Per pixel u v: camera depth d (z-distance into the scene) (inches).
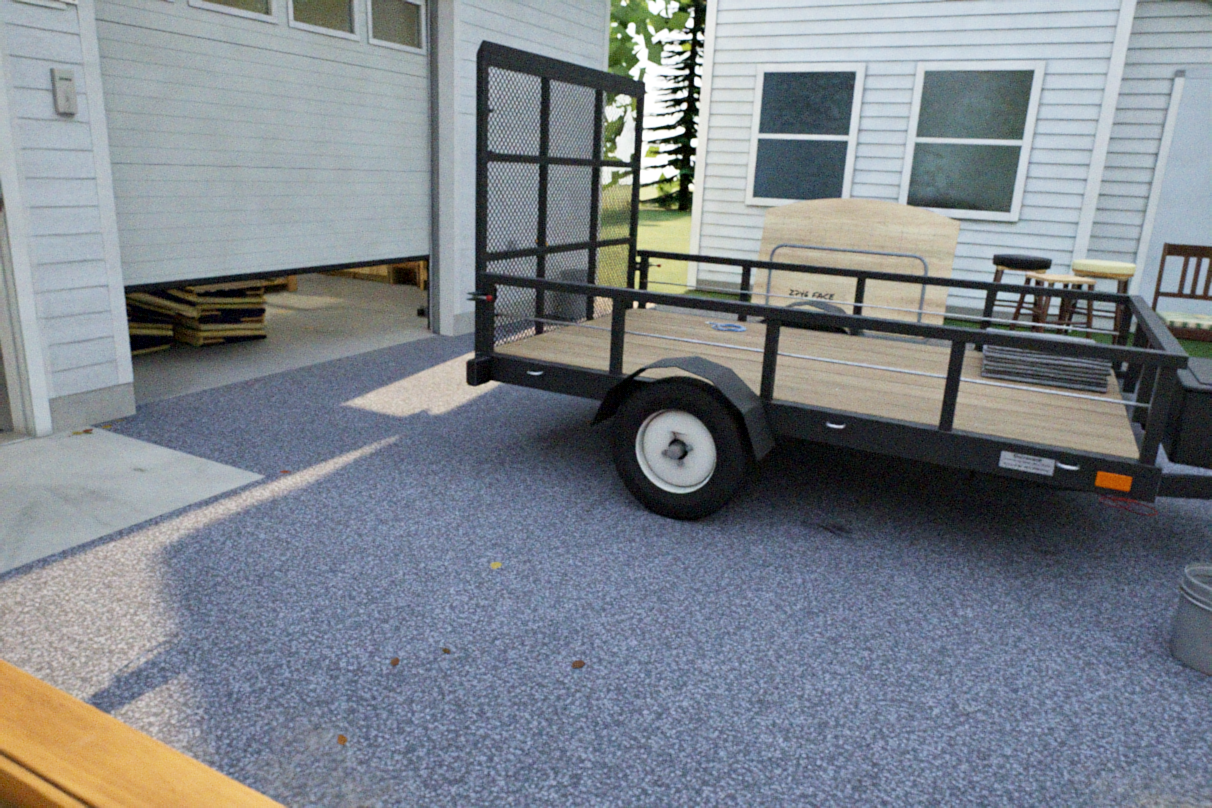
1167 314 211.84
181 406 162.67
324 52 191.14
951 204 304.92
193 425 151.87
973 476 108.99
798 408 114.94
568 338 152.64
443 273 236.16
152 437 144.59
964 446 105.96
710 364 117.48
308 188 193.43
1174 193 286.15
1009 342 100.97
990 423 110.76
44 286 138.53
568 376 131.07
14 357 138.17
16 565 98.94
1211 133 278.02
